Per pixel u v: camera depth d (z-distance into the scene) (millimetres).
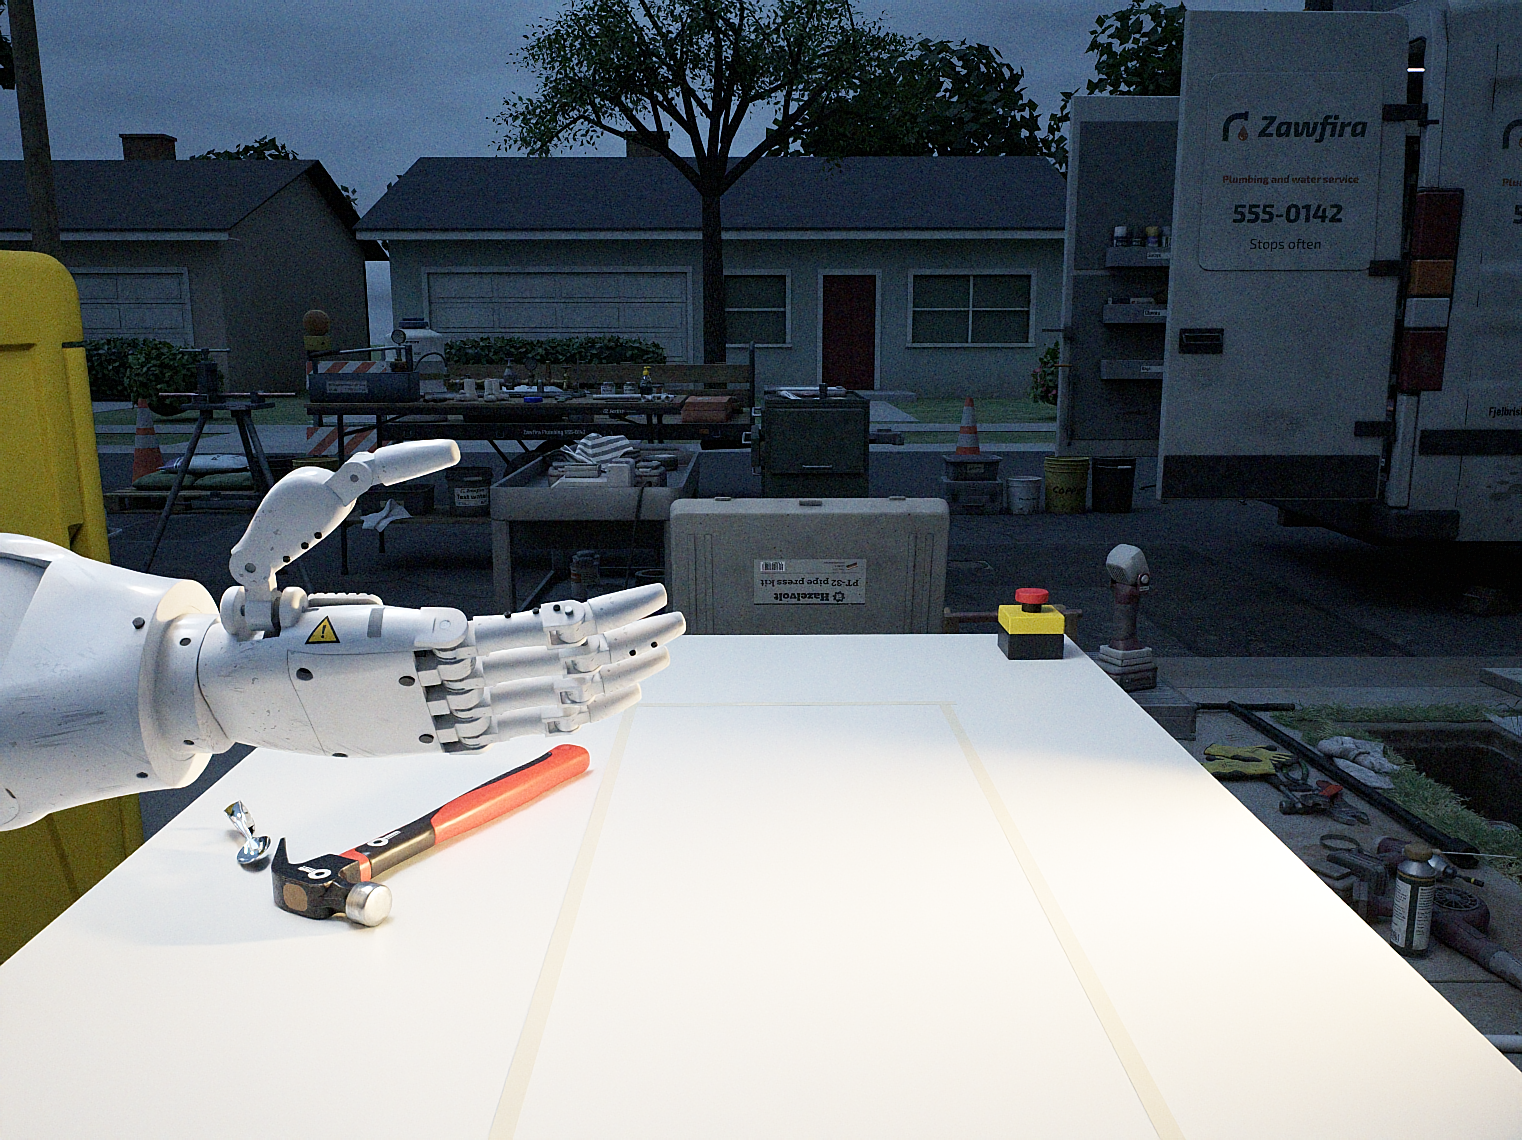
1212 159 4987
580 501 2810
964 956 805
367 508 6447
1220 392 5173
